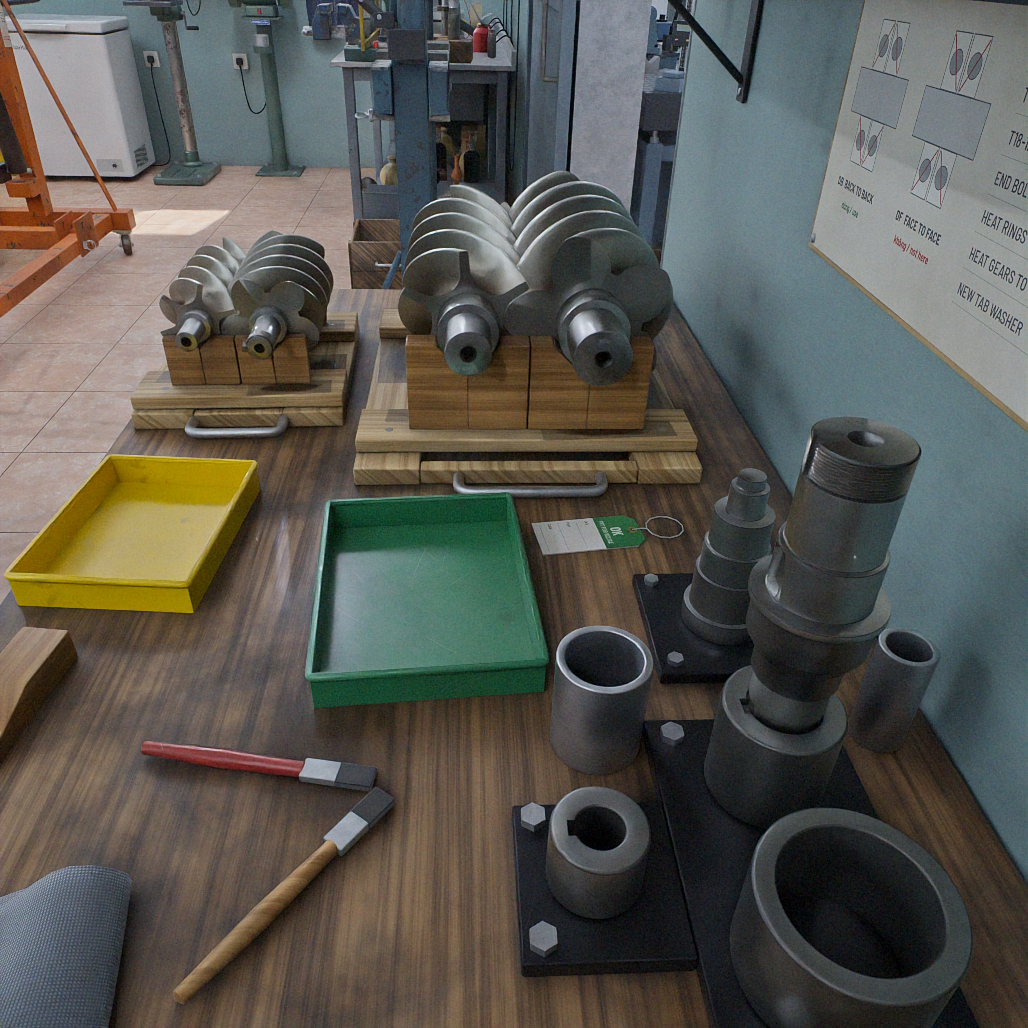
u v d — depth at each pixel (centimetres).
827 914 41.5
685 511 73.5
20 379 277.9
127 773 48.8
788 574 37.9
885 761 51.0
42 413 258.5
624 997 39.0
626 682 51.1
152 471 73.7
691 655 56.9
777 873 39.6
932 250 53.0
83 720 52.0
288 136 546.3
